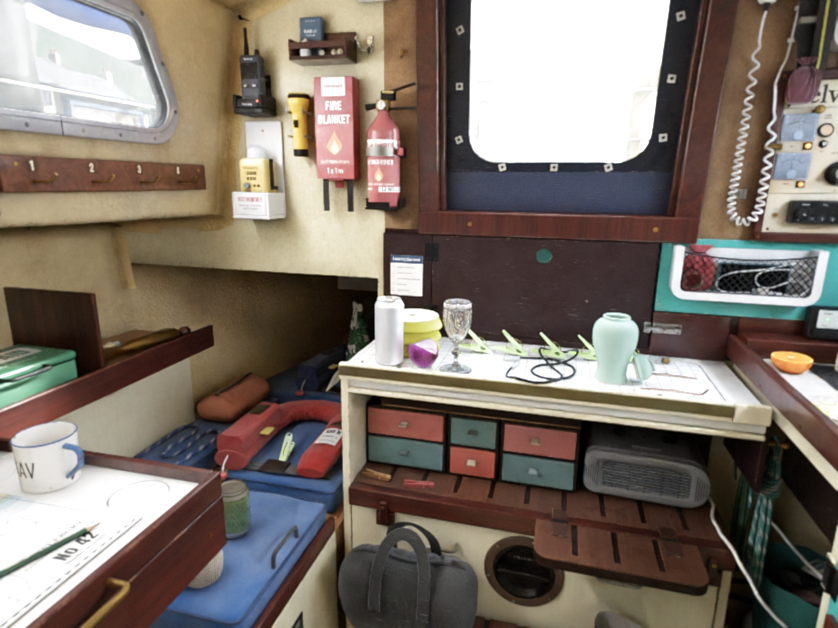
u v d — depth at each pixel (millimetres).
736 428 1044
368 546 1225
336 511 1402
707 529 1147
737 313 1280
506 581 1250
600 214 1313
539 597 1228
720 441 1365
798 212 1161
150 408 1575
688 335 1311
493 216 1357
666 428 1070
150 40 1195
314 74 1414
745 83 1179
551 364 1255
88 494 811
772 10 1138
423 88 1333
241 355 2141
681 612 1151
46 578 638
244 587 1046
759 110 1183
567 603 1216
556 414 1121
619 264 1313
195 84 1362
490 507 1206
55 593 621
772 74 1163
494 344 1421
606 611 1153
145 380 1547
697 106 1194
